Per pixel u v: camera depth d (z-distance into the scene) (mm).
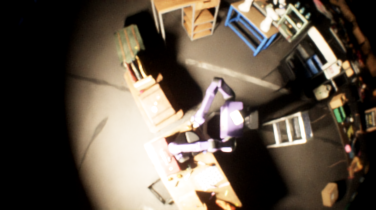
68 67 2622
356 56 2148
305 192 2021
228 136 1304
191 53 2745
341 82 2798
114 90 2497
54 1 3635
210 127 2124
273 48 2889
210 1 2112
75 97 2432
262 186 2102
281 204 1982
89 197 1916
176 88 2539
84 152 2154
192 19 2270
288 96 2576
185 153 1422
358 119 2494
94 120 2329
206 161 1523
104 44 2787
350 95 2704
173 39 2830
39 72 2584
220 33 2918
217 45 2821
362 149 2210
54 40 2884
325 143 2309
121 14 3058
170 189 1423
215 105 2478
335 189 1715
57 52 2752
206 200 1397
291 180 2115
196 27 2626
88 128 2281
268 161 2228
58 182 1908
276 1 2160
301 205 1940
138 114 2394
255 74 2673
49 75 2561
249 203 2017
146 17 3012
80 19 3073
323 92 2061
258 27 2238
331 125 2428
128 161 2171
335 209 1765
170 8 1845
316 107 2537
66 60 2676
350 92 2735
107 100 2441
